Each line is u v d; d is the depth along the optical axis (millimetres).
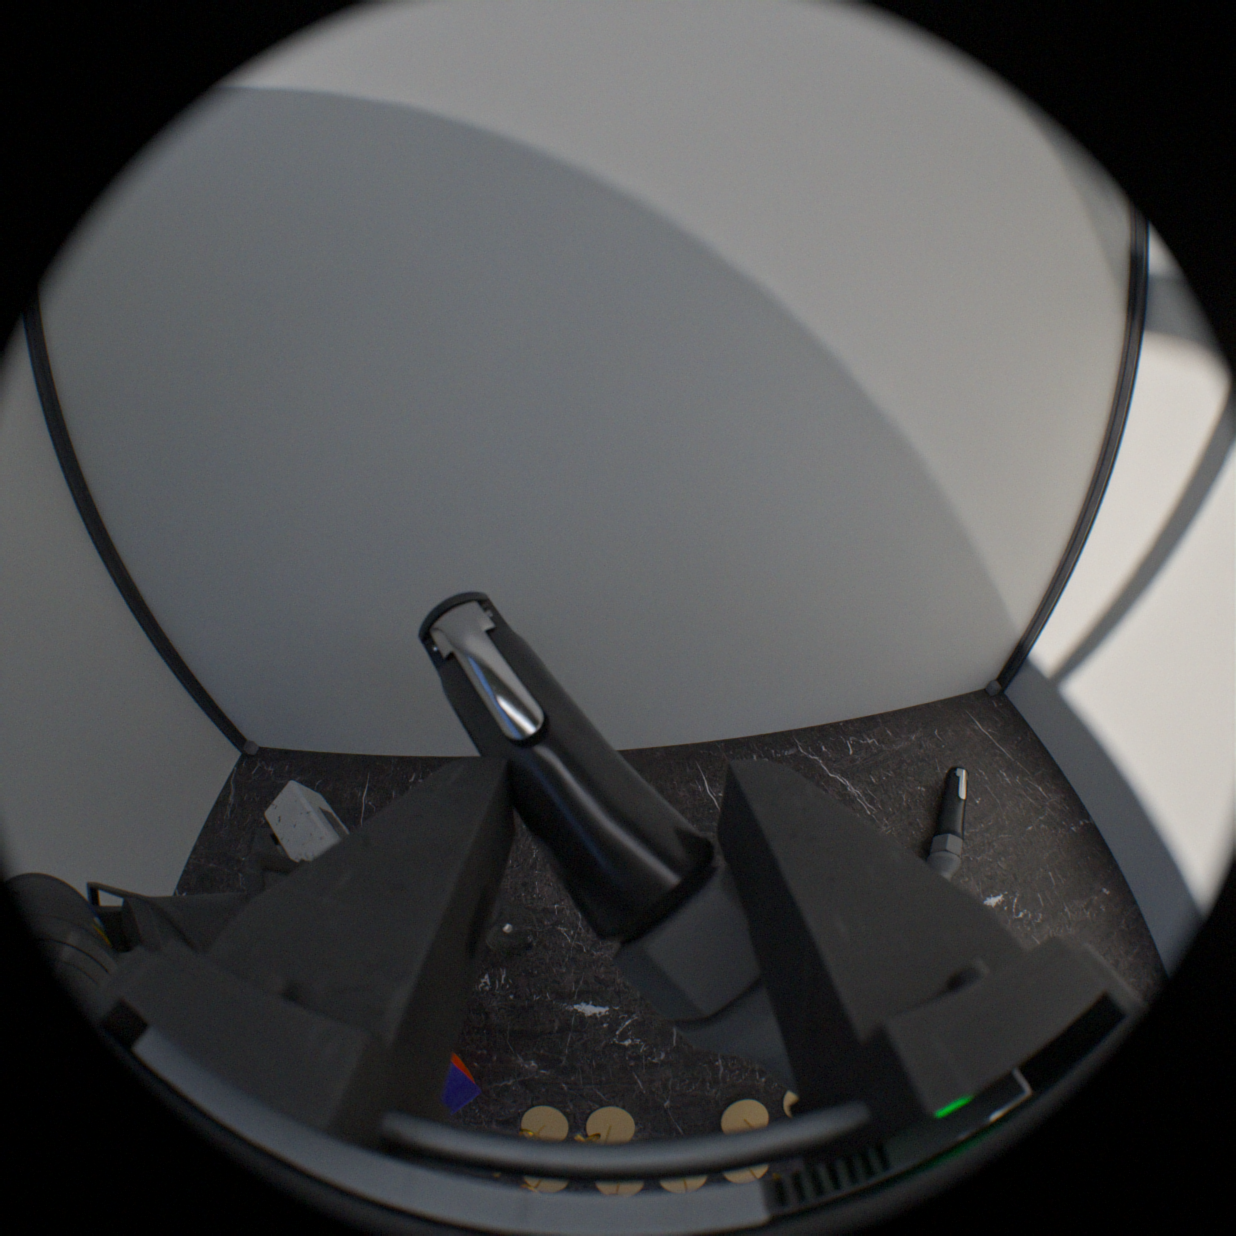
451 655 113
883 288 198
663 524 318
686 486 299
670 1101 182
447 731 468
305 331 199
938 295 193
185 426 216
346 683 414
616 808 85
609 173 160
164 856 282
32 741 132
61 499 181
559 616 369
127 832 236
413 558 324
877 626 397
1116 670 266
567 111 128
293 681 410
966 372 229
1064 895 219
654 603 365
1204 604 134
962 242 160
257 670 398
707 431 273
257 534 292
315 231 154
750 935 65
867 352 231
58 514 179
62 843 135
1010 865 279
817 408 260
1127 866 188
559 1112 175
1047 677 391
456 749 492
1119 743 250
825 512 314
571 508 306
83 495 209
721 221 180
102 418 178
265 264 158
